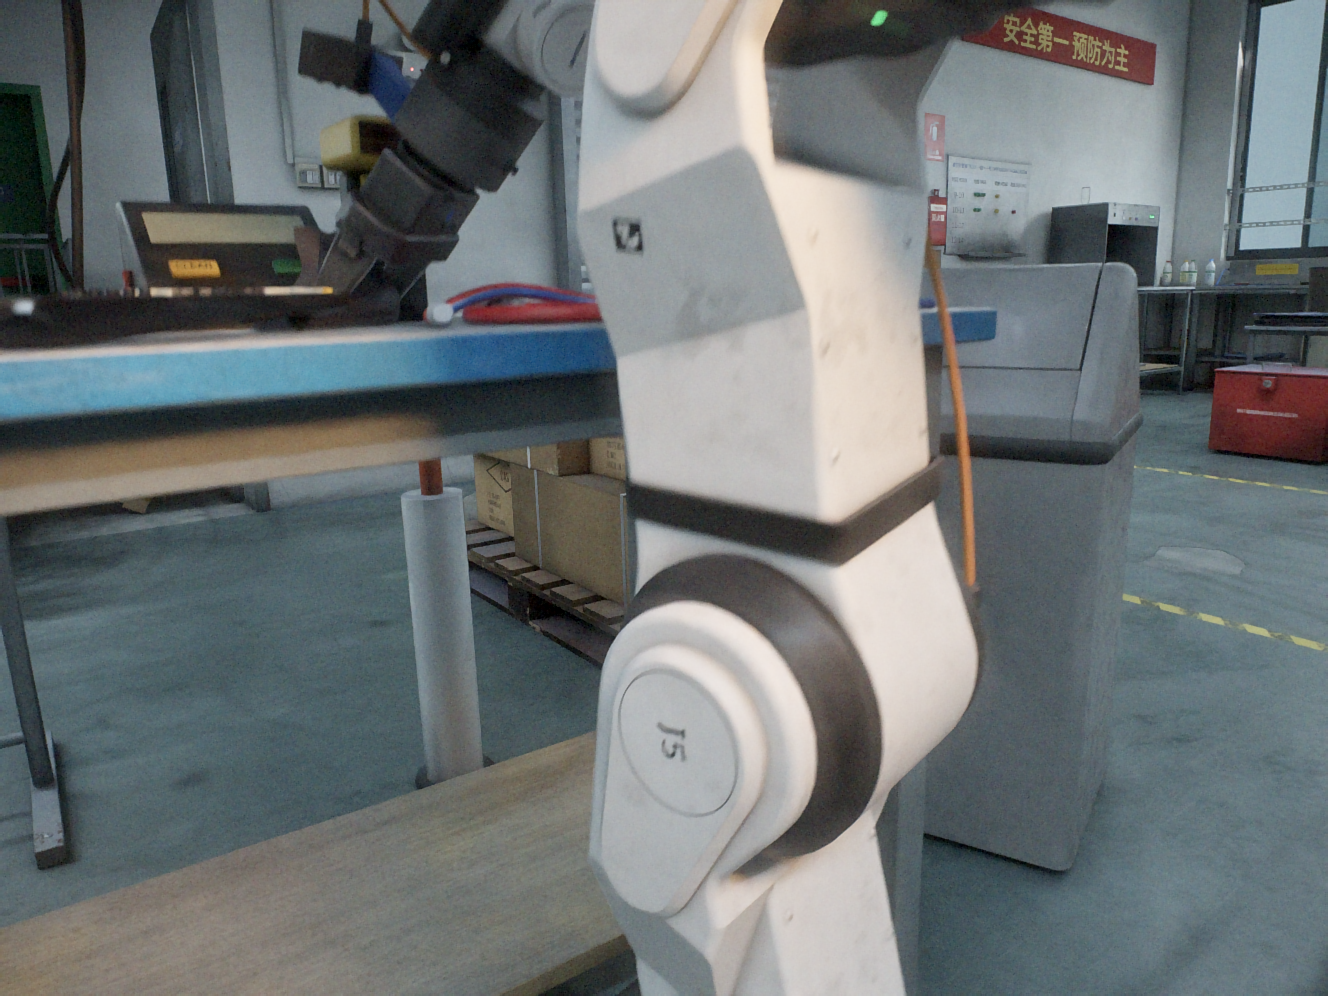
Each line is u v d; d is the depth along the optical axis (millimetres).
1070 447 1148
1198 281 7498
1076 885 1264
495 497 2739
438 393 569
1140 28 6841
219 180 3415
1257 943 1137
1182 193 7494
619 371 436
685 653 381
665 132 358
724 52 335
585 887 940
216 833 1440
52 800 1488
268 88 3463
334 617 2431
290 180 3563
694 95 347
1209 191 7323
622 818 419
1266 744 1632
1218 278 7369
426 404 566
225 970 830
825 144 475
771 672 364
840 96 465
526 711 1850
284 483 3739
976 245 6080
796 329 371
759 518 396
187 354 448
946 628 435
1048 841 1270
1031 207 6389
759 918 444
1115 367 1169
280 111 3501
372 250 649
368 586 2691
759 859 450
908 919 957
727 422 401
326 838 1036
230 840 1421
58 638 2317
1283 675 1918
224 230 783
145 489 482
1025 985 1083
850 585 383
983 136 5963
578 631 2238
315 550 3098
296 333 591
